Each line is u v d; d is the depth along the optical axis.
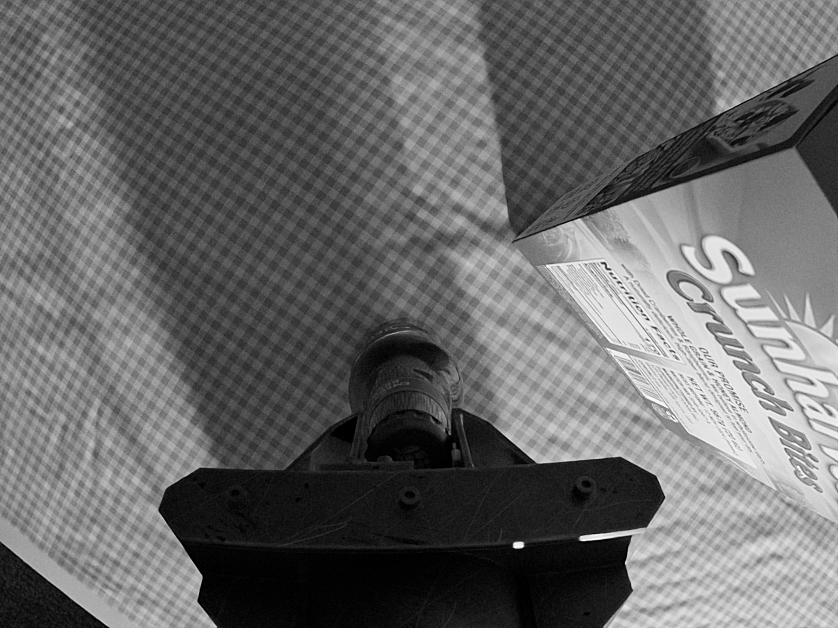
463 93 0.380
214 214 0.381
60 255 0.379
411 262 0.387
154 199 0.379
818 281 0.112
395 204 0.384
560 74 0.381
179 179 0.378
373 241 0.386
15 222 0.375
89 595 0.402
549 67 0.381
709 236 0.149
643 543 0.408
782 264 0.123
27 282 0.379
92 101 0.371
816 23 0.383
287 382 0.391
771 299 0.139
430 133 0.382
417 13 0.375
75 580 0.400
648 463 0.403
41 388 0.385
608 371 0.397
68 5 0.363
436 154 0.383
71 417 0.387
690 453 0.404
